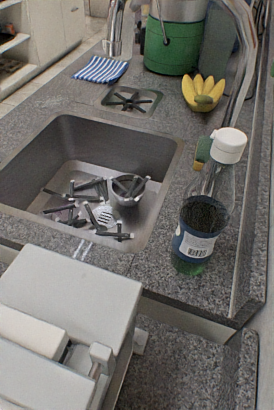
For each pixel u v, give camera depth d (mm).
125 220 723
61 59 3189
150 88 857
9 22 2586
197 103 716
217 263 458
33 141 666
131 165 790
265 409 273
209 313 408
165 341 394
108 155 794
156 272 443
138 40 933
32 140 662
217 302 414
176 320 473
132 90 860
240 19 328
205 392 355
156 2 760
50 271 277
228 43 1063
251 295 343
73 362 225
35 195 738
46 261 285
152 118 744
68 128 772
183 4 766
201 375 368
